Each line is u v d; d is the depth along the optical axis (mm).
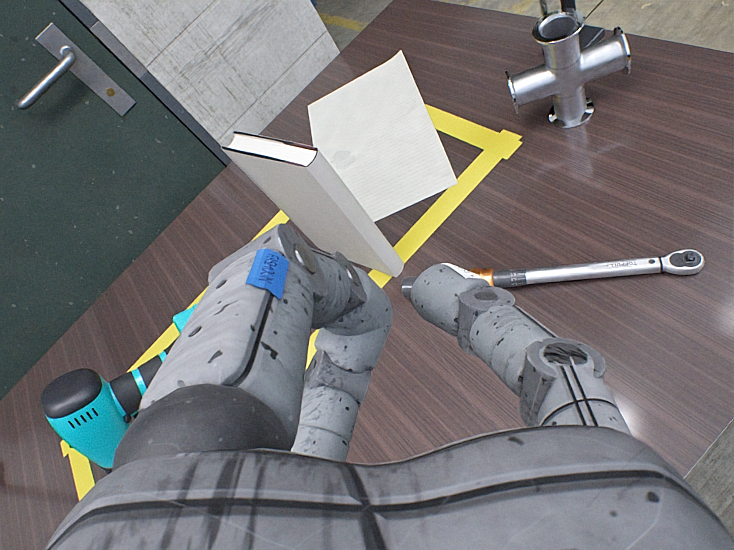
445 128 693
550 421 93
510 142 624
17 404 846
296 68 1178
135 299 837
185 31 988
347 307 125
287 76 1175
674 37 1526
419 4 895
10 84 855
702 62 551
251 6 1042
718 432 375
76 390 474
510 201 579
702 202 472
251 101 1151
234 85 1107
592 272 471
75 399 469
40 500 694
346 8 2648
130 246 1149
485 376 486
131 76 969
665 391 407
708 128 507
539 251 528
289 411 57
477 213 592
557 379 101
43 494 698
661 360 420
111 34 909
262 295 70
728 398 383
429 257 592
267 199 805
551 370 104
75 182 1005
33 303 1075
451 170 645
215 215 852
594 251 499
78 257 1086
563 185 556
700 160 494
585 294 481
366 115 795
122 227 1114
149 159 1075
